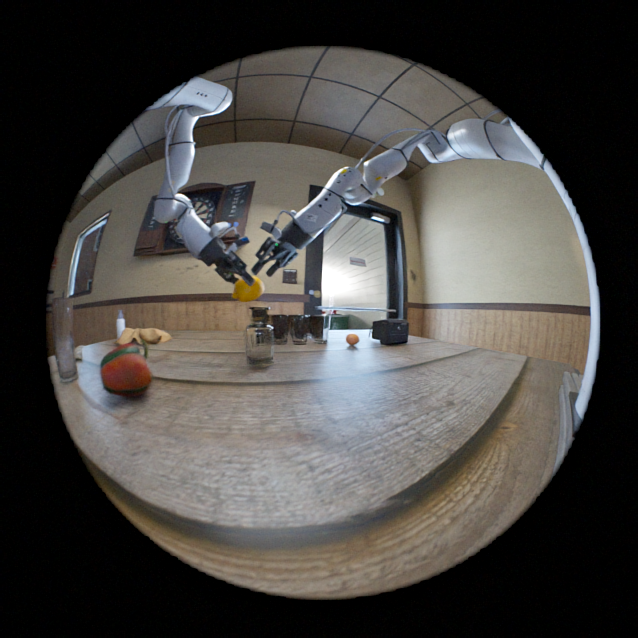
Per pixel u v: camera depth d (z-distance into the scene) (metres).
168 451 0.074
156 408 0.122
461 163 0.786
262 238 1.202
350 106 0.608
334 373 0.326
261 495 0.067
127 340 0.331
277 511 0.056
